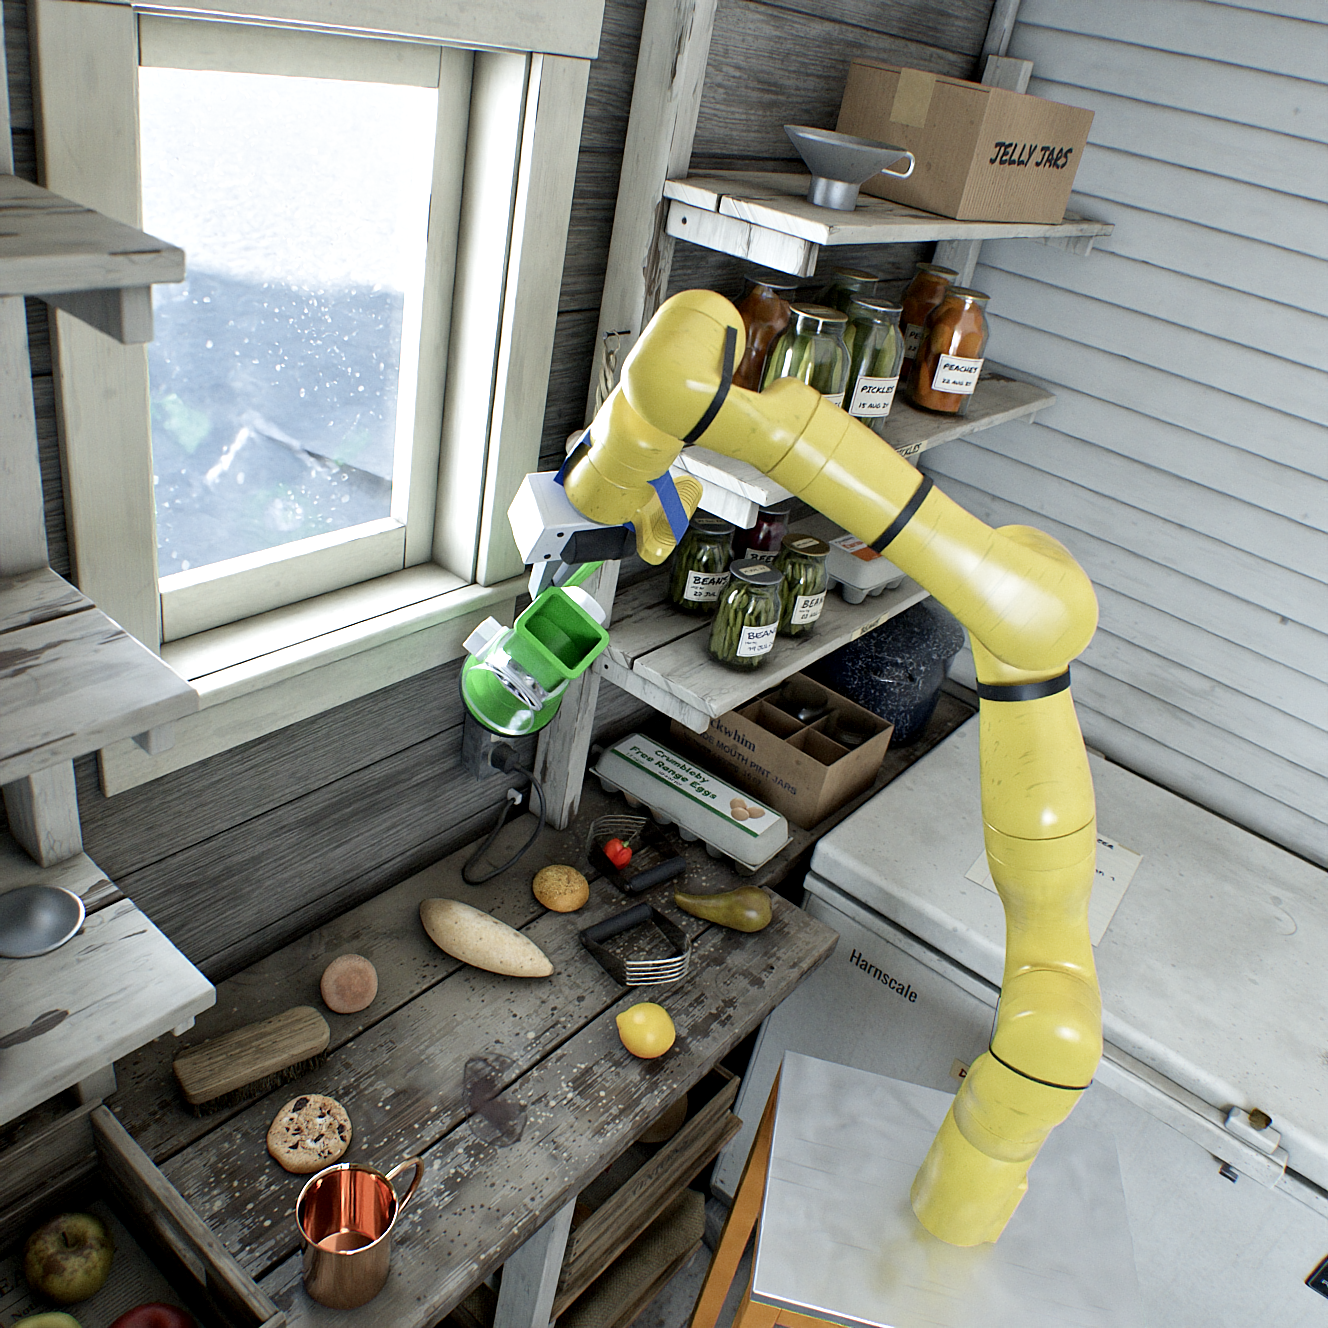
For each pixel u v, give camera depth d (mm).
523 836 1587
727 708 1368
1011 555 785
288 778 1260
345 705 1280
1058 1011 960
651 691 1418
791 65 1387
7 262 513
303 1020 1191
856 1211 1128
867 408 1375
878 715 1895
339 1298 968
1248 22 1530
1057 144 1396
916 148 1310
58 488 896
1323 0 1463
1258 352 1664
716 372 753
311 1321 967
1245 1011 1434
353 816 1380
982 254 1878
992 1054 996
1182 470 1782
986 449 1990
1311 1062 1371
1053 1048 960
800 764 1679
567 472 908
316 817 1327
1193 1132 1309
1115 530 1883
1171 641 1880
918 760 1834
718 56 1276
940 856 1613
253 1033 1165
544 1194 1116
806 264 1102
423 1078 1210
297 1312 971
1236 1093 1309
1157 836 1752
